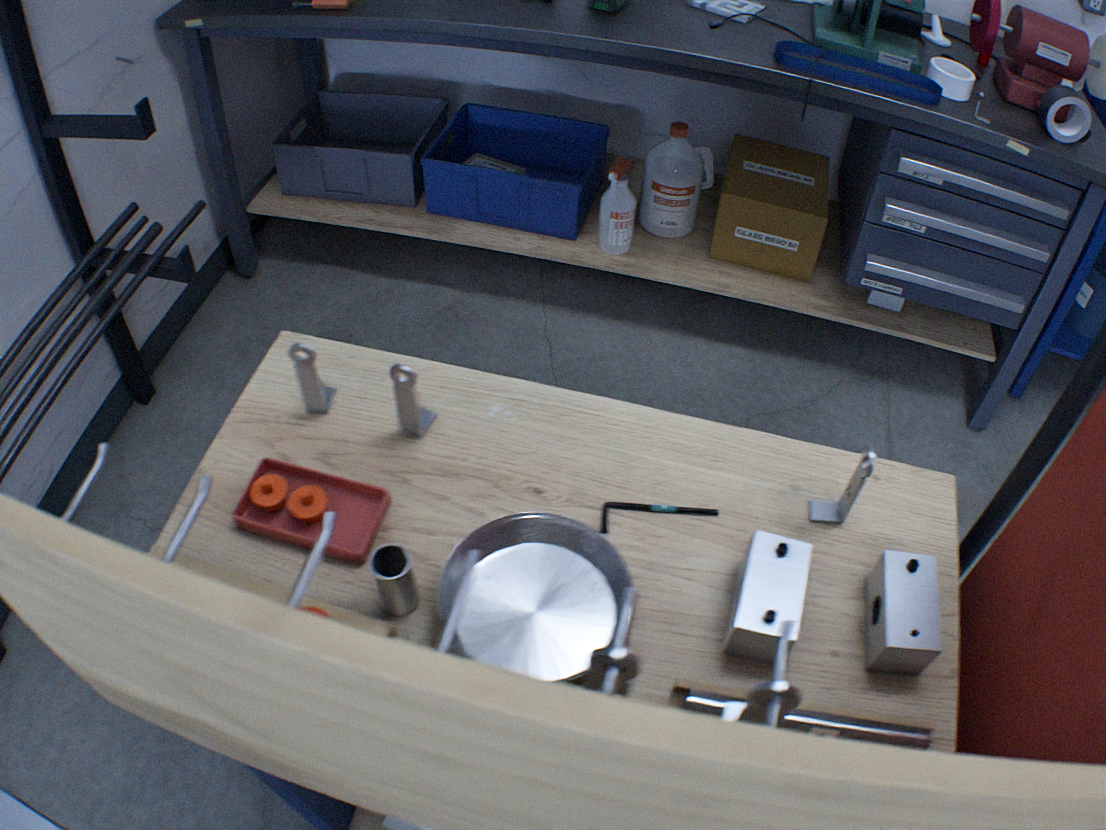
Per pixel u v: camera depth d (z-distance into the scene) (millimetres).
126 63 1555
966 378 2102
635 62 1506
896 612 606
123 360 1811
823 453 770
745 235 1922
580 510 721
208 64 1724
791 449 772
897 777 284
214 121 1831
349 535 692
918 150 1472
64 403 1657
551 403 798
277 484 700
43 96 1274
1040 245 1520
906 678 620
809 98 1461
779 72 1388
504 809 444
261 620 321
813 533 712
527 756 343
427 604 657
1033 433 1983
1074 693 478
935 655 589
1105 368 545
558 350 2100
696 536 708
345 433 766
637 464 755
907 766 286
